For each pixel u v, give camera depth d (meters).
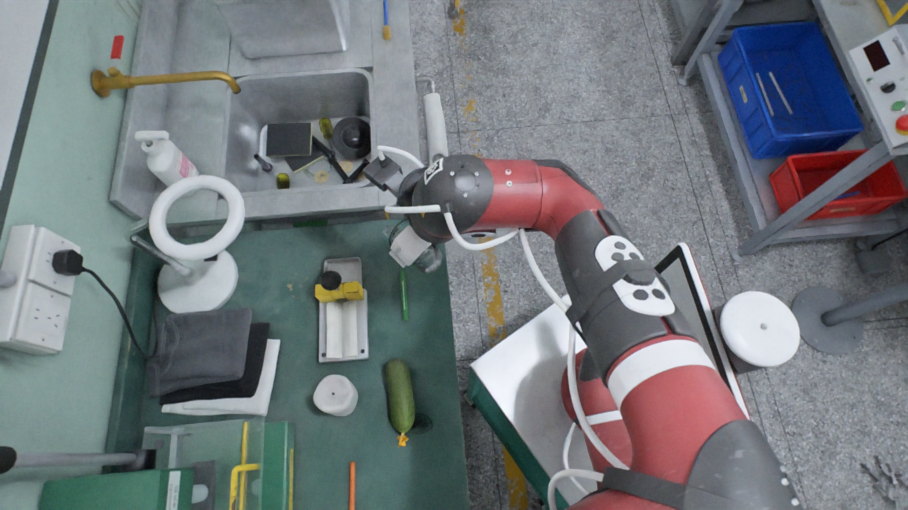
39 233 0.792
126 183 1.063
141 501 0.714
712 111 2.269
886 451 1.762
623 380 0.437
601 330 0.471
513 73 2.345
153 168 1.056
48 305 0.791
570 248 0.552
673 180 2.144
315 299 1.130
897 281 1.983
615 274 0.488
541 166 0.627
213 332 1.075
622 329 0.453
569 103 2.285
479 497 1.712
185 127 1.233
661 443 0.386
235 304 1.126
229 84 1.058
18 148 0.818
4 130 0.795
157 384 1.058
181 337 1.083
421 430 1.031
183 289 1.117
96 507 0.711
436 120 1.279
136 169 1.104
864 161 1.369
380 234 1.186
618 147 2.202
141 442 1.024
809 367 1.865
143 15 1.203
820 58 1.981
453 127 2.240
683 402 0.393
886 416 1.804
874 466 1.745
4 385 0.754
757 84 2.058
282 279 1.147
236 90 1.077
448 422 1.037
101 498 0.715
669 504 0.353
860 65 1.346
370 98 1.263
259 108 1.375
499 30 2.436
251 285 1.142
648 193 2.122
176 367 1.047
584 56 2.380
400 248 0.781
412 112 1.248
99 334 0.969
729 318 0.561
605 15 2.469
